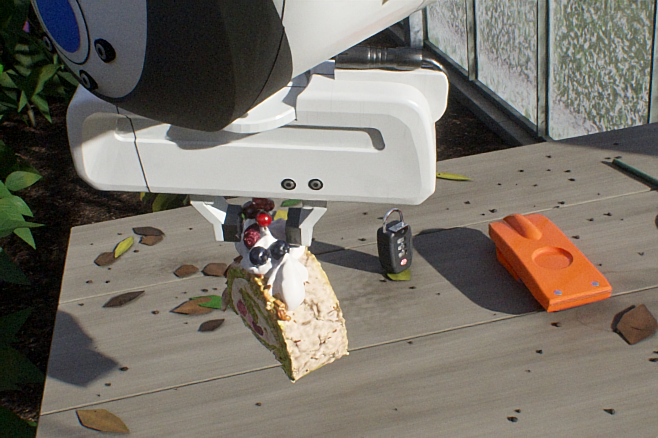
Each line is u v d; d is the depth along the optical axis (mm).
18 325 1334
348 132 445
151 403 673
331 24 261
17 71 3228
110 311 806
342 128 444
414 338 715
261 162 461
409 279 799
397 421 624
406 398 646
